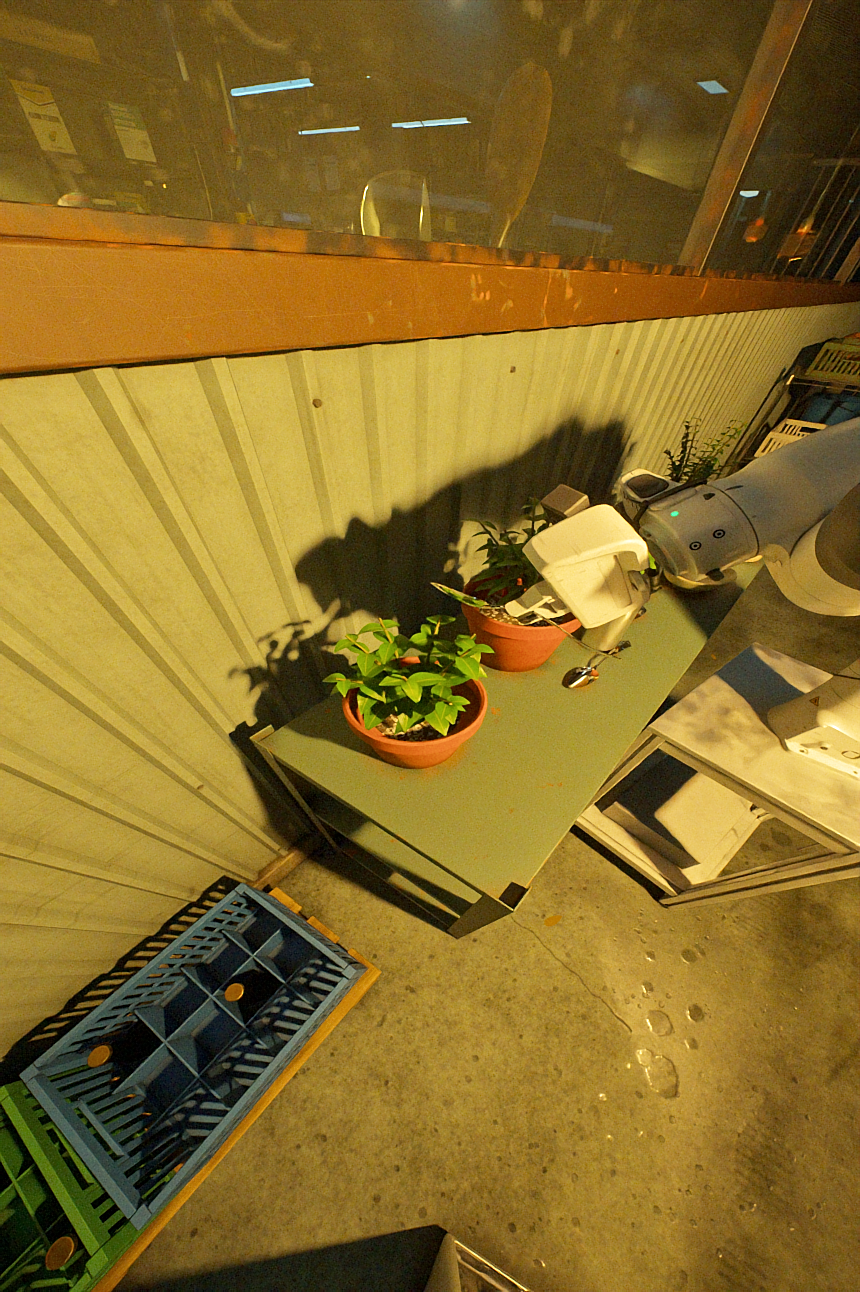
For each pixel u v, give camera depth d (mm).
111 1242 577
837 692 692
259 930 1024
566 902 1194
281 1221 780
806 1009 1041
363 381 483
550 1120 887
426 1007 1013
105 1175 606
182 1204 730
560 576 337
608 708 711
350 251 418
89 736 501
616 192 3836
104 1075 832
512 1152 853
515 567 607
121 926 772
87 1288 629
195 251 298
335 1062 937
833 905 1219
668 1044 983
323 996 938
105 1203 621
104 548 394
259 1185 809
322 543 588
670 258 6191
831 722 707
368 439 537
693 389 1342
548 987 1051
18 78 1754
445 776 604
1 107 1580
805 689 882
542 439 848
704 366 1290
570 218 6465
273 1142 849
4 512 329
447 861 518
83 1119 718
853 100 2625
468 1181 824
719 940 1142
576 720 689
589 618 453
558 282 578
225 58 5618
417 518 707
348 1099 897
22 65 1619
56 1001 784
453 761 622
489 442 728
